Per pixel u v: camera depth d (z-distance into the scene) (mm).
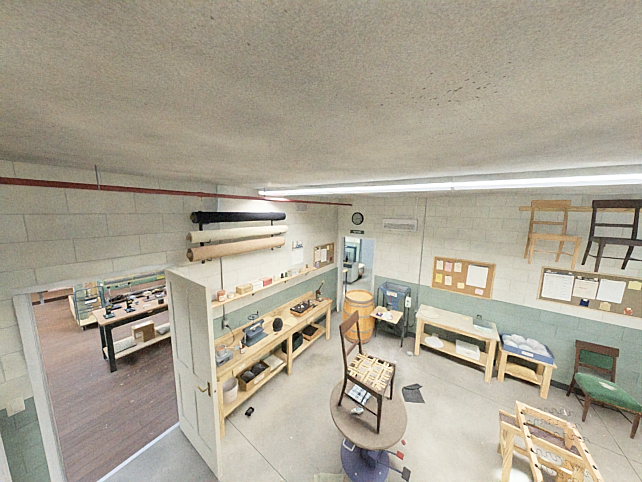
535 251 2954
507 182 1442
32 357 1559
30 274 1522
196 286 1828
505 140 799
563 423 1898
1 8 305
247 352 2613
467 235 3653
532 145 851
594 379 2773
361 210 4753
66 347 3867
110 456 2209
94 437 2385
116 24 325
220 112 615
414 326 4359
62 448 2274
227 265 2801
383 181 1919
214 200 2571
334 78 444
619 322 2798
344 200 4976
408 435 2472
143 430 2467
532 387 3199
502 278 3445
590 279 2894
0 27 337
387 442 1810
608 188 2146
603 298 2847
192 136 831
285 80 455
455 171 1420
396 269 4442
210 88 492
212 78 454
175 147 991
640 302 2677
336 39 343
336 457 2237
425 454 2283
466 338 3839
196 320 1938
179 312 2144
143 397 2889
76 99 561
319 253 4590
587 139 773
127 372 3315
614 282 2778
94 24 326
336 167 1370
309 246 4277
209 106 580
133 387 3045
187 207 2329
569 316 3056
